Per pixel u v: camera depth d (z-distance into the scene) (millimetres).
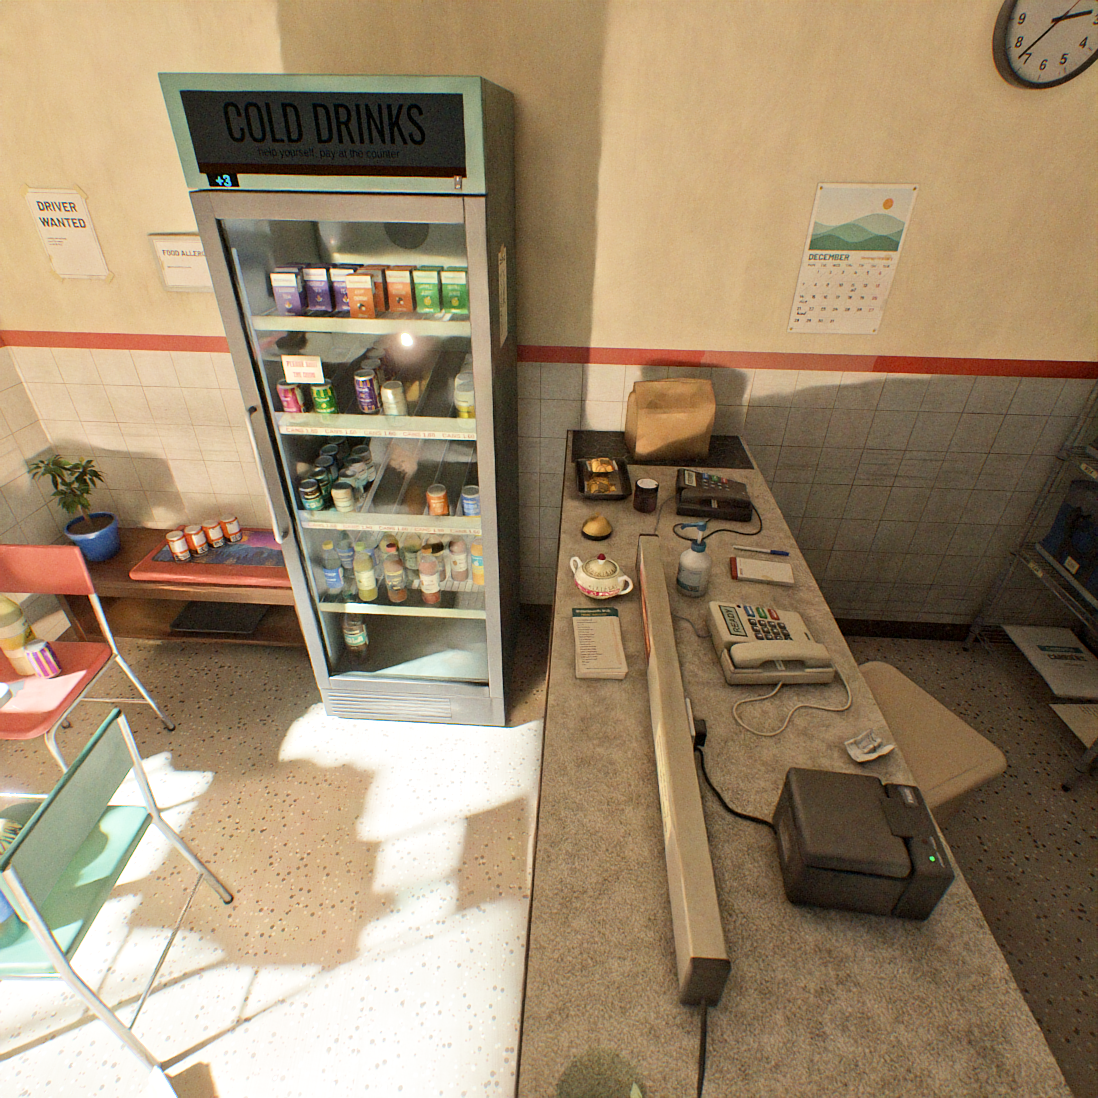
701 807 932
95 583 2410
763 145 1859
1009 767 2265
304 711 2443
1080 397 2206
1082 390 2193
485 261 1467
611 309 2138
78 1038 1558
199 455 2542
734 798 1063
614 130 1860
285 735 2345
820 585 2710
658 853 980
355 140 1350
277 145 1363
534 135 1879
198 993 1642
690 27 1721
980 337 2117
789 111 1810
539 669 2650
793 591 1550
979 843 2019
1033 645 2541
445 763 2250
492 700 2283
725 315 2127
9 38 1825
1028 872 1941
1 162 2003
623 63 1773
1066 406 2227
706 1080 745
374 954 1725
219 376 2353
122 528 2724
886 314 2095
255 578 2372
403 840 2003
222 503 2662
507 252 1822
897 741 1693
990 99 1768
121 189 2025
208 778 2186
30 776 2184
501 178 1630
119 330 2280
